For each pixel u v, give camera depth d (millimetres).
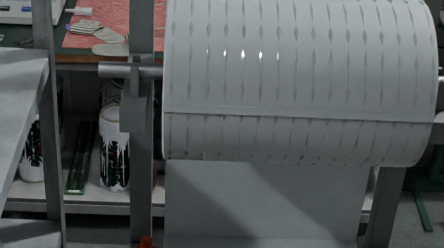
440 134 1178
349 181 1463
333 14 1092
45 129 1432
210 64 1052
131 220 1484
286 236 1531
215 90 1056
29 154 2701
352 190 1474
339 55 1064
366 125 1083
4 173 1038
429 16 1103
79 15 2610
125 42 2464
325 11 1094
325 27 1076
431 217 3101
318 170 1447
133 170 1421
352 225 1520
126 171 2737
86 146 2964
